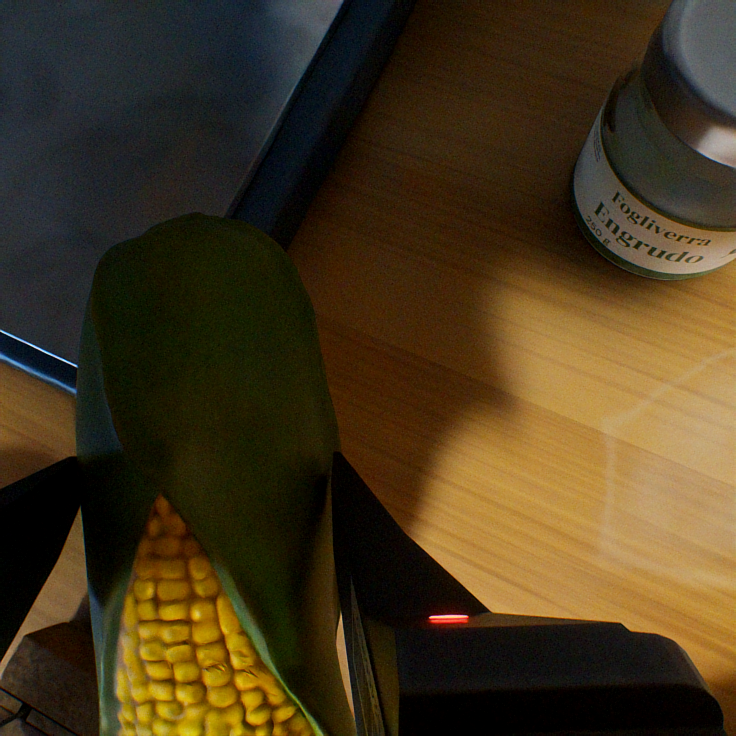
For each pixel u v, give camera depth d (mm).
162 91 217
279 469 110
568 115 243
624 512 198
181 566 99
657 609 189
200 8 226
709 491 198
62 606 202
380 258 231
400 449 209
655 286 219
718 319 214
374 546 85
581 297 220
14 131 216
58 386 196
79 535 209
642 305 218
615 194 188
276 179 209
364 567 80
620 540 195
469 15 261
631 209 186
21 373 228
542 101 245
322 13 221
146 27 226
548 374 213
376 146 245
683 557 193
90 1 231
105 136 213
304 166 214
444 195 236
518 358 215
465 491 203
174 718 98
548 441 206
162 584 99
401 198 237
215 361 109
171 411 103
